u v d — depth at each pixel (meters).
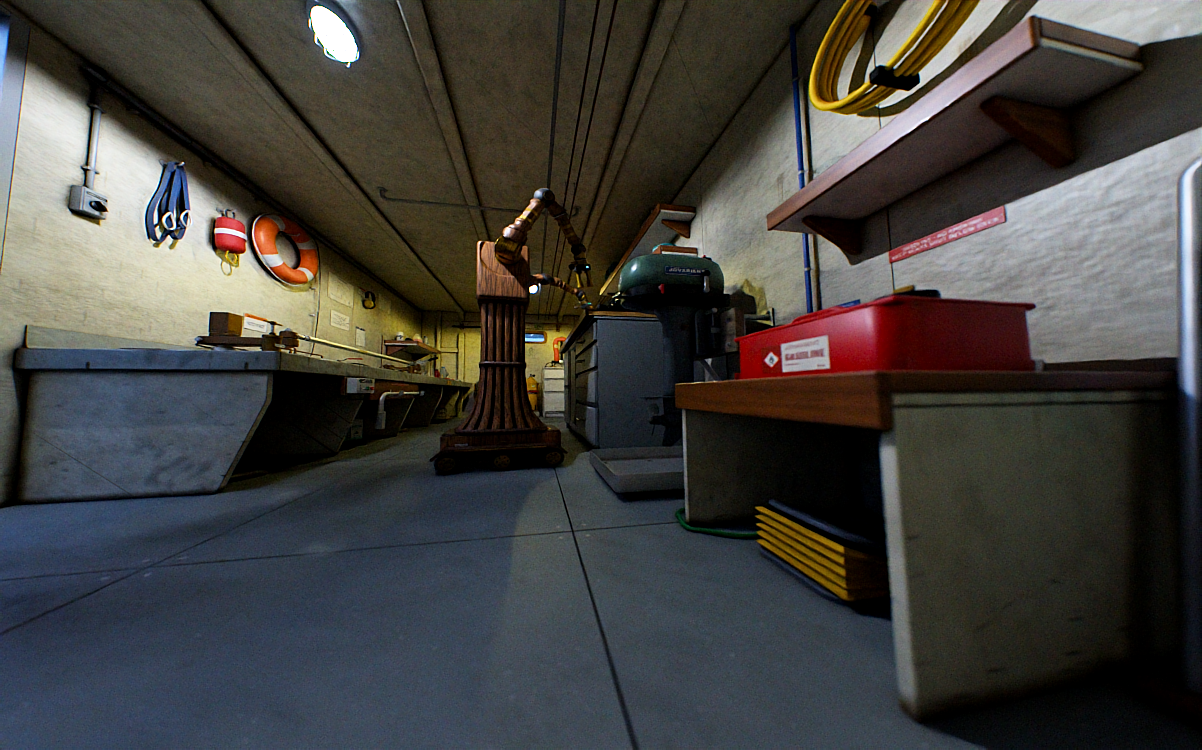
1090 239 0.513
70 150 1.121
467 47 1.127
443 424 3.512
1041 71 0.467
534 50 1.138
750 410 0.542
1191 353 0.384
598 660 0.403
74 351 1.024
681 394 0.794
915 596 0.332
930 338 0.443
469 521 0.845
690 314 1.257
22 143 1.015
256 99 1.318
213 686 0.372
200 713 0.340
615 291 3.066
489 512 0.907
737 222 1.398
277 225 1.918
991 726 0.321
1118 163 0.489
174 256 1.447
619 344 1.593
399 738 0.314
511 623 0.469
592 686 0.368
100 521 0.865
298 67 1.191
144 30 1.066
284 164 1.692
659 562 0.634
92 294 1.177
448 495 1.062
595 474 1.318
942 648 0.333
